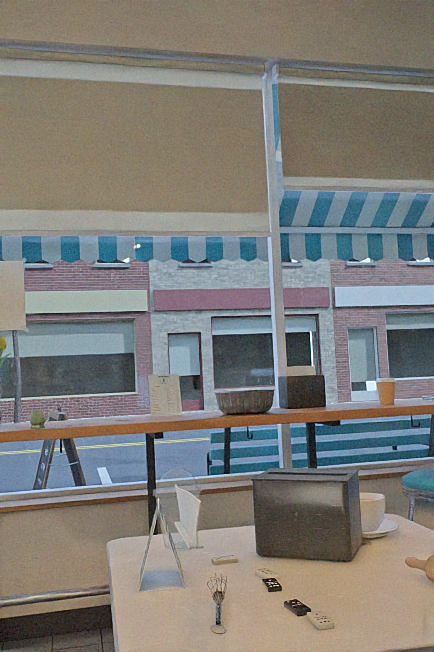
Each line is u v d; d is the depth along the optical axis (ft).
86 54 9.995
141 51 10.156
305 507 3.955
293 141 10.808
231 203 10.468
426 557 3.887
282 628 2.923
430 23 11.297
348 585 3.455
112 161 10.080
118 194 10.055
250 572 3.754
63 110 9.979
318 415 8.670
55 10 9.792
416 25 11.228
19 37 9.634
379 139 11.183
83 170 9.961
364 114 11.166
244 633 2.887
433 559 3.431
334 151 10.967
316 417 8.661
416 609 3.075
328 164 10.921
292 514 3.984
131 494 9.468
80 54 9.971
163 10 10.188
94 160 10.017
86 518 9.286
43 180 9.808
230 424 8.382
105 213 9.984
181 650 2.740
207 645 2.778
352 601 3.218
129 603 3.334
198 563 3.978
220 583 3.583
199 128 10.457
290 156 10.773
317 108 10.970
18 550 9.041
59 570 9.144
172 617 3.116
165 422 8.191
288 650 2.692
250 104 10.704
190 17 10.282
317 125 10.934
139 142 10.209
